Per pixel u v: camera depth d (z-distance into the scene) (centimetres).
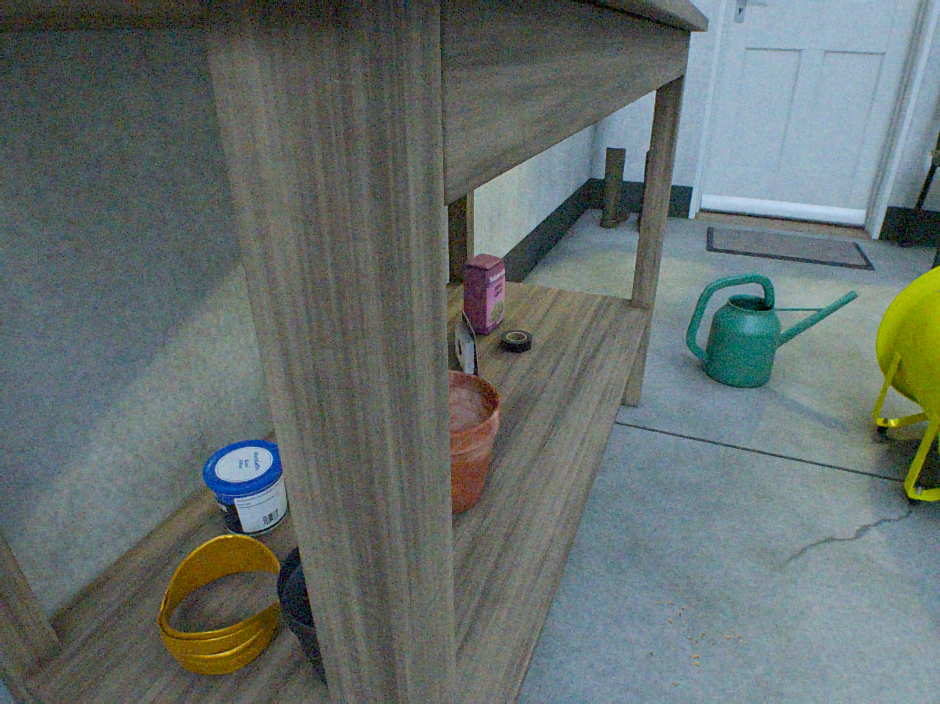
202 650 54.3
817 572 99.2
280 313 18.9
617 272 229.5
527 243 219.7
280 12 14.5
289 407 20.7
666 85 112.5
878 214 265.3
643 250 128.2
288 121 15.7
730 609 93.1
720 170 298.0
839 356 168.1
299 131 15.7
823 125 272.9
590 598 95.7
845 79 261.4
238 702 53.9
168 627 55.0
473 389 80.2
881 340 132.6
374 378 18.6
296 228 17.2
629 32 48.1
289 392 20.4
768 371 152.9
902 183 255.8
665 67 77.6
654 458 127.9
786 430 136.3
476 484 75.2
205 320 80.9
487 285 116.7
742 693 80.5
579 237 269.9
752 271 230.5
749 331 146.5
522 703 80.1
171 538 72.4
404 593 23.2
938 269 121.9
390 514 21.2
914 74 239.7
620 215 291.1
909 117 244.6
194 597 64.5
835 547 104.1
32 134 55.1
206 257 79.1
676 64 91.8
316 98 15.1
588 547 105.6
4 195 53.8
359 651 26.1
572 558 103.3
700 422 139.7
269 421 97.8
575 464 85.1
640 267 130.1
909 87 244.5
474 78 20.8
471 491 75.1
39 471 61.8
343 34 14.1
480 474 74.7
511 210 196.9
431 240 19.9
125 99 63.6
